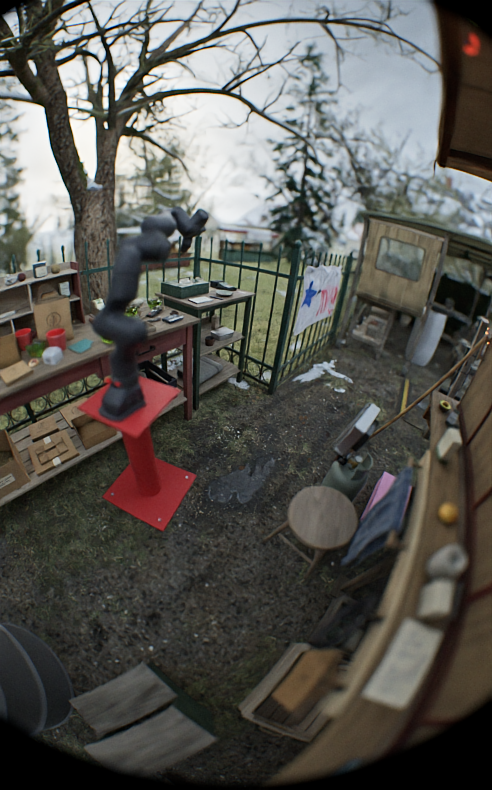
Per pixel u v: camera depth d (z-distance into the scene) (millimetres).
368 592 864
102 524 1136
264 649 649
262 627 753
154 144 3487
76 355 1067
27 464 1117
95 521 1141
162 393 1099
